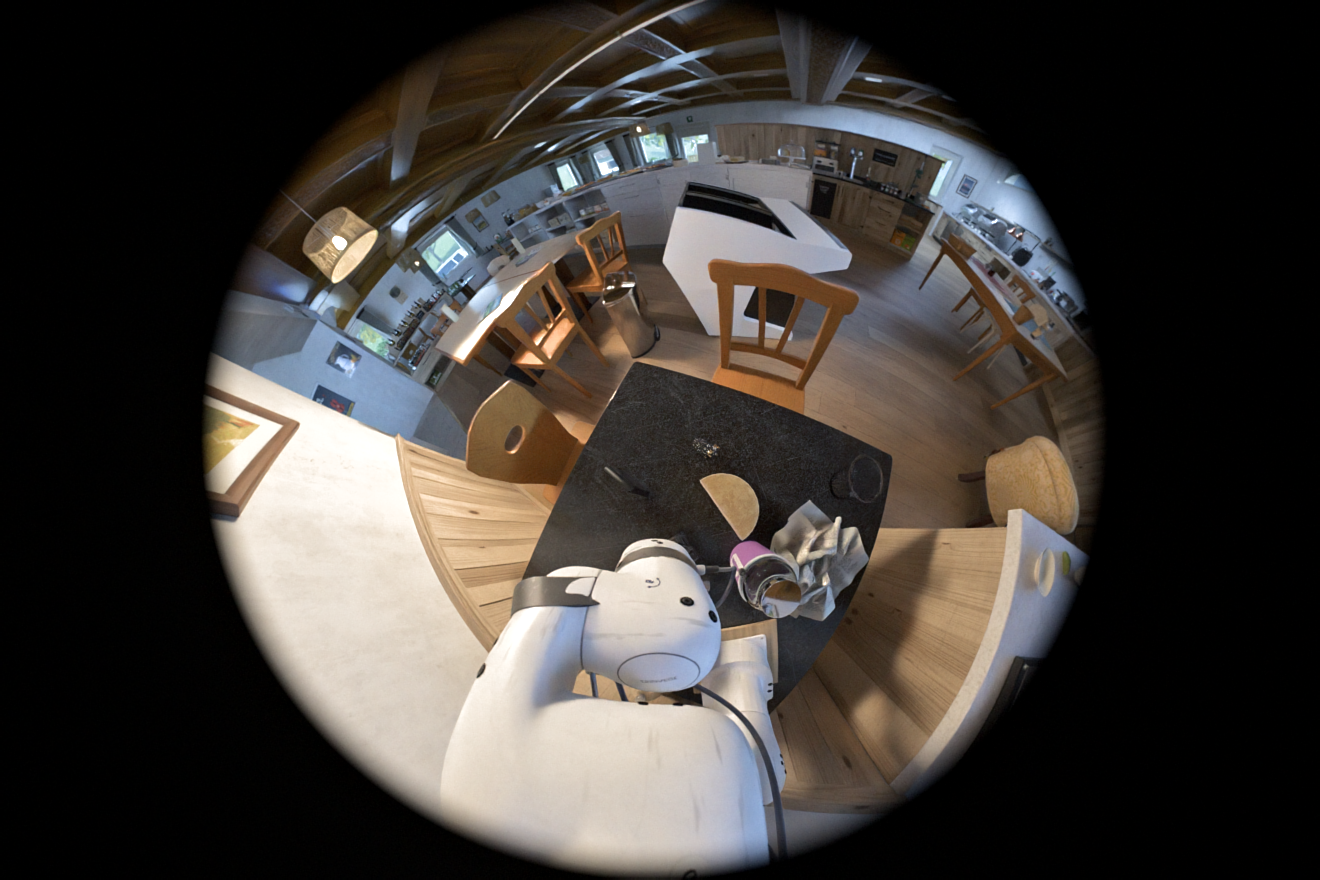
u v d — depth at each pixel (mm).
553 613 79
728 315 614
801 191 823
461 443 1798
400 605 158
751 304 1134
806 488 362
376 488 332
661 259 2033
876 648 246
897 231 1113
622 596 99
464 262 3390
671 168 1060
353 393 1157
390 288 2036
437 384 2403
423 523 382
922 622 168
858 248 1548
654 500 429
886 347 1075
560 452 809
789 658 237
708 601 104
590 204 1955
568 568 122
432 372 2462
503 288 1157
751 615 301
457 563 382
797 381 714
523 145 1309
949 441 699
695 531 390
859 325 1198
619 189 1410
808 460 379
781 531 327
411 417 2146
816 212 1715
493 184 2487
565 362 1720
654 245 2163
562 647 66
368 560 164
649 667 67
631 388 534
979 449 542
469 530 558
